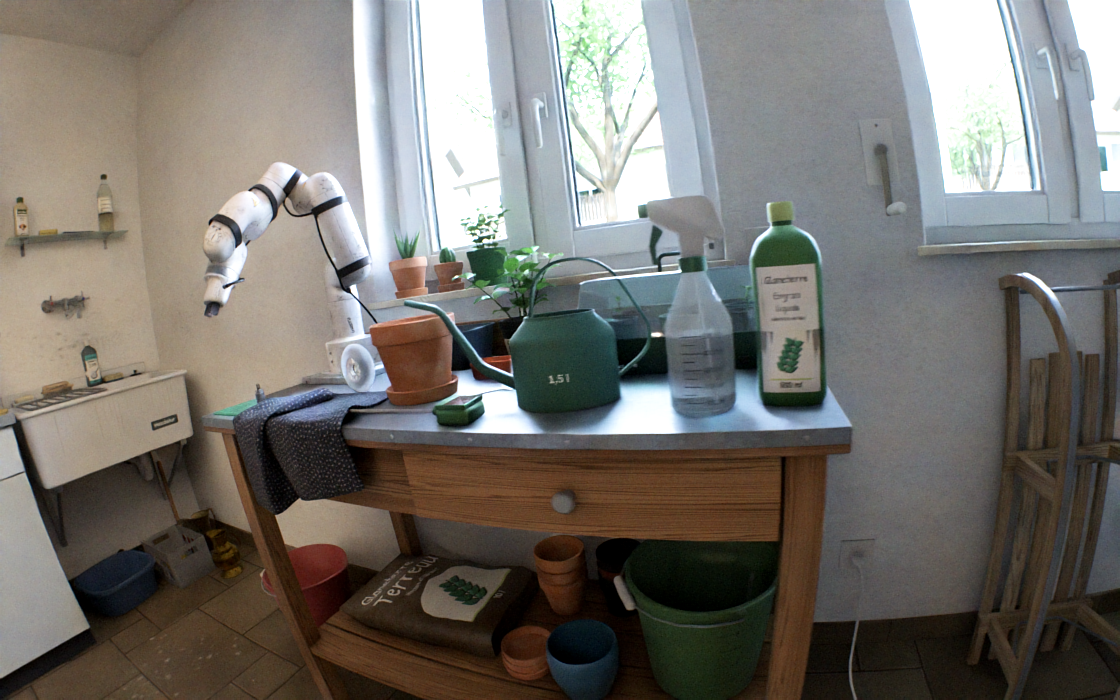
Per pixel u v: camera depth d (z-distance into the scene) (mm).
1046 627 744
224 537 1619
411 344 750
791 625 534
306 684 1075
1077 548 714
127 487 1676
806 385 521
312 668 967
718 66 913
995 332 812
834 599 1037
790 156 904
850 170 867
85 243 1534
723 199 969
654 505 566
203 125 1506
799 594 523
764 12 852
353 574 1611
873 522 975
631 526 582
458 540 1392
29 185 1251
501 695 816
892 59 782
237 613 1378
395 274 1283
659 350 773
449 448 615
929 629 948
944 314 849
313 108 1290
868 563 985
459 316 1237
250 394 1637
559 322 634
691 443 504
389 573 1219
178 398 1605
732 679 717
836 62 827
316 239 1367
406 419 687
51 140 1317
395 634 1006
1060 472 571
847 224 891
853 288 911
